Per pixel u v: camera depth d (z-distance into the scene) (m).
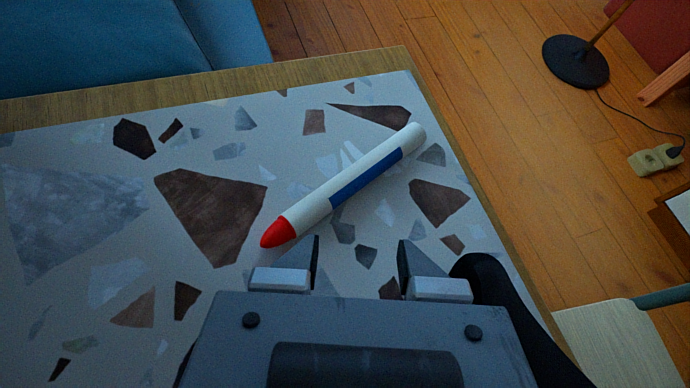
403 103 0.306
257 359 0.126
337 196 0.243
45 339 0.197
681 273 1.182
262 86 0.294
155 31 0.507
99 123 0.255
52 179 0.233
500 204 1.183
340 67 0.316
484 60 1.458
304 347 0.119
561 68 1.475
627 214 1.248
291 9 1.407
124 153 0.248
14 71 0.441
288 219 0.229
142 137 0.256
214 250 0.231
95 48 0.472
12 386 0.186
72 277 0.212
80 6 0.486
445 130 0.305
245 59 0.629
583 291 1.100
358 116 0.293
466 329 0.138
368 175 0.254
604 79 1.490
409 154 0.285
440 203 0.271
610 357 0.547
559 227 1.182
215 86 0.287
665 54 1.541
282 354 0.115
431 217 0.265
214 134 0.266
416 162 0.283
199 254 0.228
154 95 0.275
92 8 0.489
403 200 0.267
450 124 1.291
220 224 0.238
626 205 1.264
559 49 1.519
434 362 0.116
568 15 1.674
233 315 0.140
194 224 0.236
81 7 0.486
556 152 1.315
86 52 0.468
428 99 0.317
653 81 1.439
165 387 0.196
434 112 0.312
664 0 1.502
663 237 1.231
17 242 0.215
